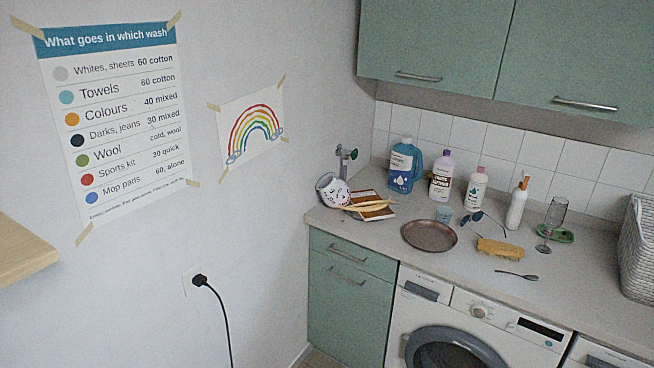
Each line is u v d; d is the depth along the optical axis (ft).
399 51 4.845
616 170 5.014
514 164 5.662
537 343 4.407
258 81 3.969
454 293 4.753
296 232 5.477
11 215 2.425
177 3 2.973
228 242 4.278
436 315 5.058
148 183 3.192
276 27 3.971
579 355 4.192
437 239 5.029
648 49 3.597
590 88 3.945
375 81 6.271
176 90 3.171
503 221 5.481
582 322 3.922
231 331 4.803
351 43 5.310
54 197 2.611
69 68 2.463
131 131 2.938
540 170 5.504
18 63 2.240
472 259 4.729
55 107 2.458
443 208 5.733
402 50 4.820
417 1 4.511
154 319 3.674
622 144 4.897
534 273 4.543
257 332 5.337
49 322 2.821
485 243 4.777
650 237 4.804
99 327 3.189
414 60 4.788
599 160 5.073
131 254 3.254
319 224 5.381
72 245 2.807
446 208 5.736
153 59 2.927
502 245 4.752
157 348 3.813
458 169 6.145
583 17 3.761
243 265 4.632
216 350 4.649
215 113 3.592
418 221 5.275
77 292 2.940
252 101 3.965
